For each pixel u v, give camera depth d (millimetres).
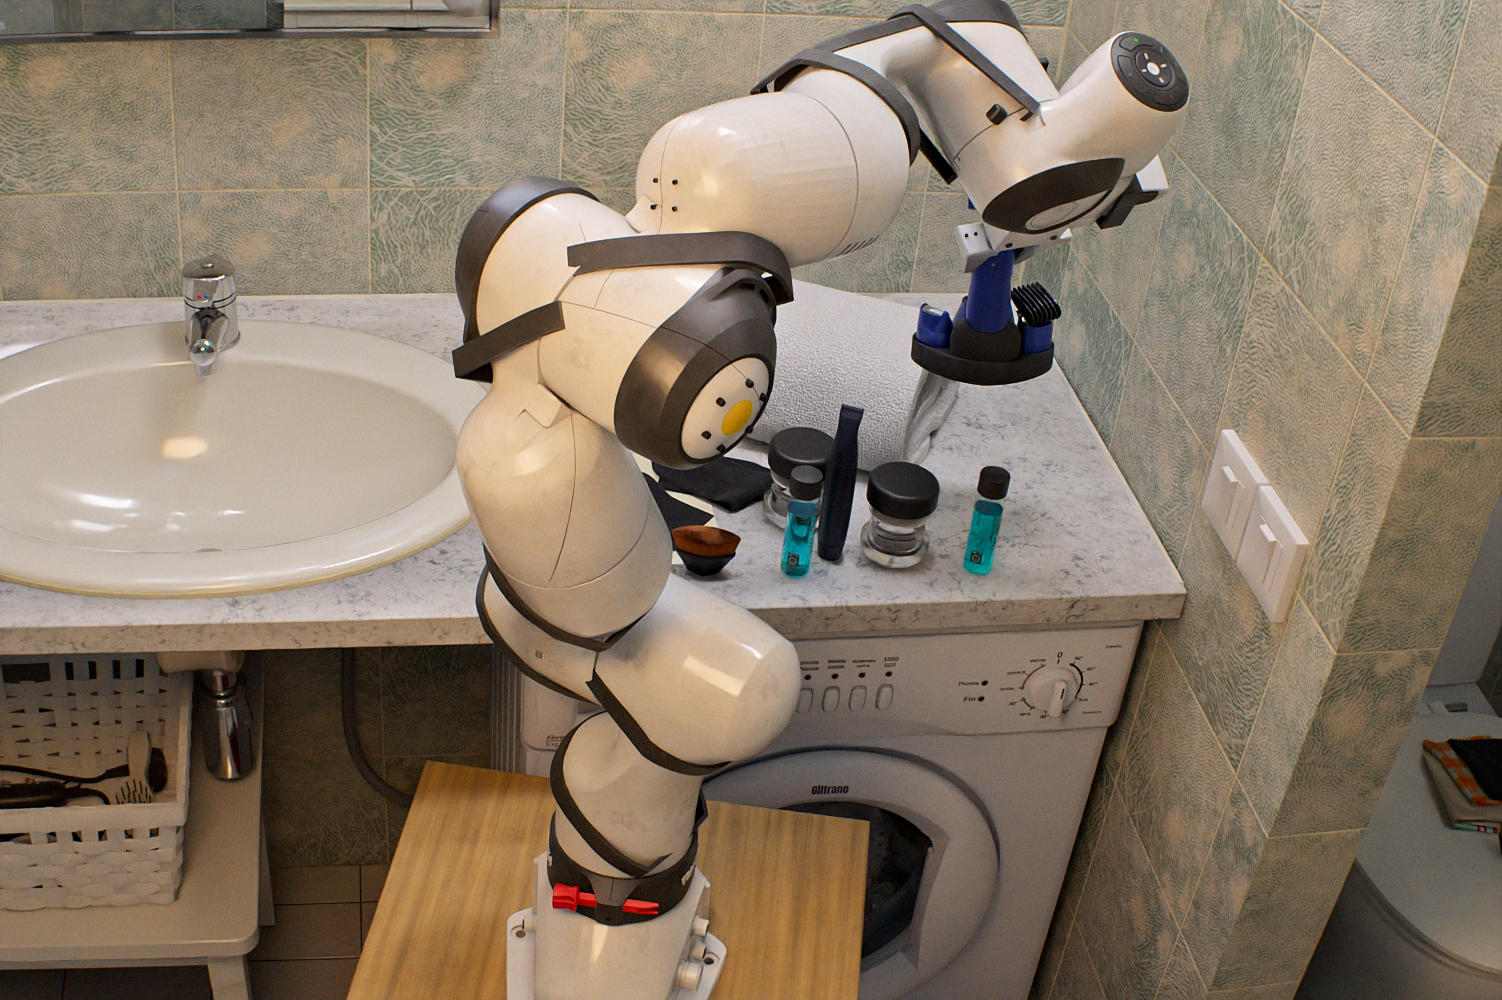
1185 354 1683
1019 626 1715
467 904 1551
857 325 1792
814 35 1911
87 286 1936
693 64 1908
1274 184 1491
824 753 1784
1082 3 1900
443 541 1646
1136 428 1803
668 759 1302
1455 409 1284
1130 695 1830
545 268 1049
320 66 1840
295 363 1860
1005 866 1932
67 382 1801
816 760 1776
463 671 2334
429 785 1666
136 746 1913
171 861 1768
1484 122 1175
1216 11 1582
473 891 1564
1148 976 1781
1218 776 1626
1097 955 1919
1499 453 1317
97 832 1716
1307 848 1545
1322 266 1416
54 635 1503
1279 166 1481
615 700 1296
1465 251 1209
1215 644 1631
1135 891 1817
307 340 1891
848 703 1735
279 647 1549
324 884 2469
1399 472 1310
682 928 1442
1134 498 1801
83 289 1937
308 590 1570
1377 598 1382
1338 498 1402
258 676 2118
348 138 1892
